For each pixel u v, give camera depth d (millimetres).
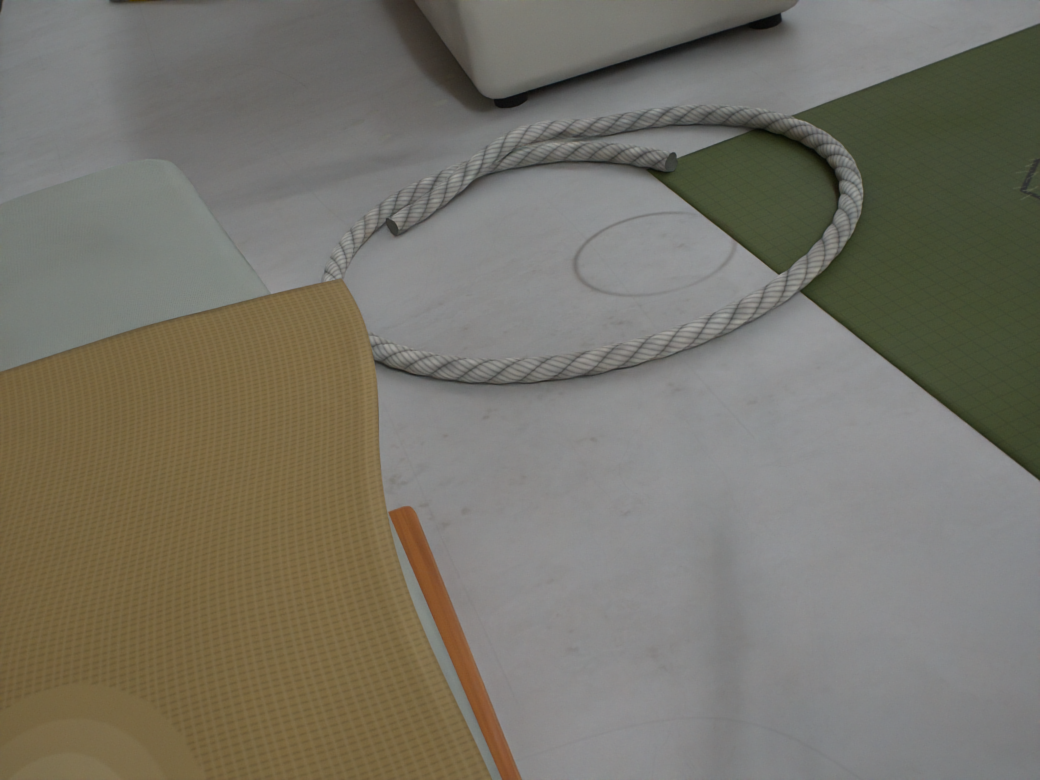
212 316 317
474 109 695
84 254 363
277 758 199
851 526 386
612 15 662
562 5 653
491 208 599
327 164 678
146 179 397
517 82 668
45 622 236
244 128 743
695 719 342
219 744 204
